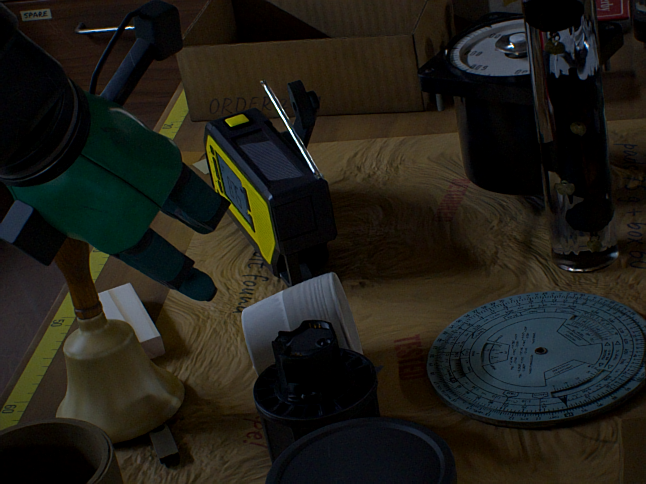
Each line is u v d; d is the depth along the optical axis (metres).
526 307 1.086
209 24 1.464
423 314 1.111
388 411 1.025
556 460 0.958
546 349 1.041
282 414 0.967
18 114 0.775
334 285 1.034
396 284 1.148
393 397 1.036
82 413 1.042
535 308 1.084
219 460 1.009
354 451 0.857
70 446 0.906
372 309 1.126
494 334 1.066
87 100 0.816
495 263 1.151
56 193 0.818
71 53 3.182
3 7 0.729
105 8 3.120
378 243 1.200
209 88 1.403
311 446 0.867
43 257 0.848
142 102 3.211
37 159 0.793
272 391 0.986
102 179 0.815
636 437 0.796
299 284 1.050
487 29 1.213
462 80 1.149
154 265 0.870
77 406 1.045
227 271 1.200
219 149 1.210
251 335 1.035
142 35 0.853
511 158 1.169
